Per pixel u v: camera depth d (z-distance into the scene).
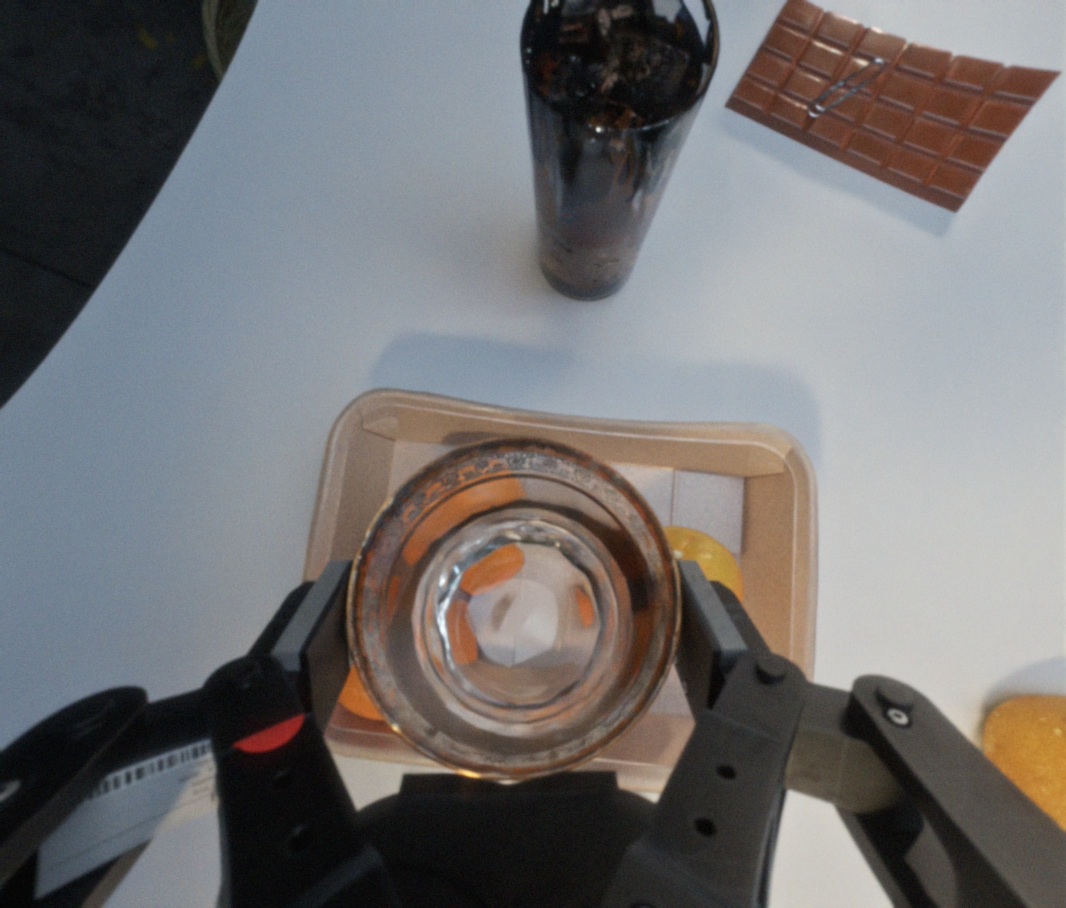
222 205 0.351
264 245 0.347
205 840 0.293
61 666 0.307
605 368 0.335
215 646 0.308
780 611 0.283
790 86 0.358
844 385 0.334
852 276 0.346
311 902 0.060
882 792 0.095
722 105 0.365
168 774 0.092
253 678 0.096
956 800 0.081
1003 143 0.353
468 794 0.079
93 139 1.276
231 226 0.349
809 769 0.098
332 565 0.135
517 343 0.338
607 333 0.339
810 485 0.282
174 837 0.294
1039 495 0.324
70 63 1.299
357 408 0.289
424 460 0.325
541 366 0.335
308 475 0.324
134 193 1.259
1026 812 0.082
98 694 0.095
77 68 1.298
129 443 0.326
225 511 0.320
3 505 0.320
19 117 1.277
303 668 0.106
